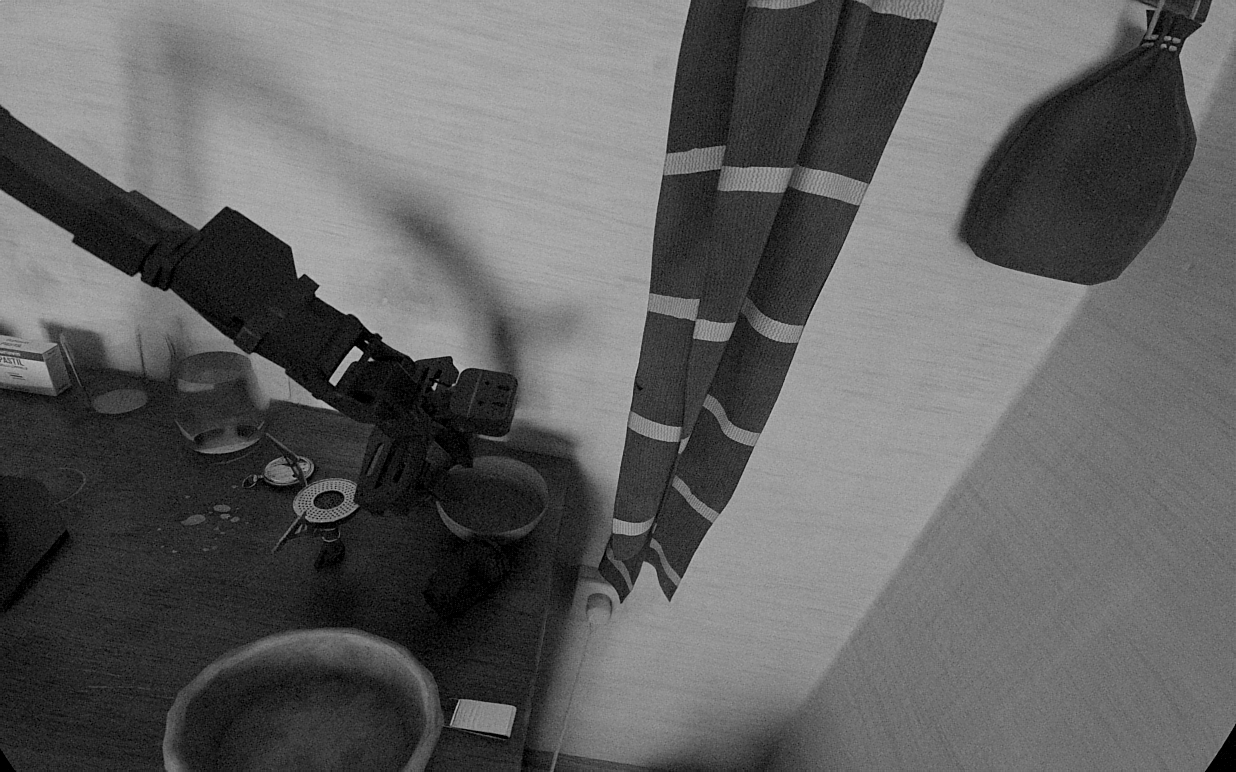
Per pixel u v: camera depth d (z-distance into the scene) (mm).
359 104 542
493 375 428
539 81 525
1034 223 479
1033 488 618
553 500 660
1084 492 557
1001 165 498
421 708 398
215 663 382
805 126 440
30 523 485
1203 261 485
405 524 584
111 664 411
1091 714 500
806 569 840
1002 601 628
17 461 549
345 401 391
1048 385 626
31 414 608
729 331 519
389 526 577
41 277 651
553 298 635
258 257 360
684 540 737
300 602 487
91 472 559
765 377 569
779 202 467
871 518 783
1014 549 626
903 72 435
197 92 543
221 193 592
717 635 929
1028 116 522
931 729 694
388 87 534
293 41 518
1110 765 469
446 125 548
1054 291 606
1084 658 520
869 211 572
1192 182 507
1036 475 617
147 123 560
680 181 497
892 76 440
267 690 410
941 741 674
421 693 402
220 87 540
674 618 913
